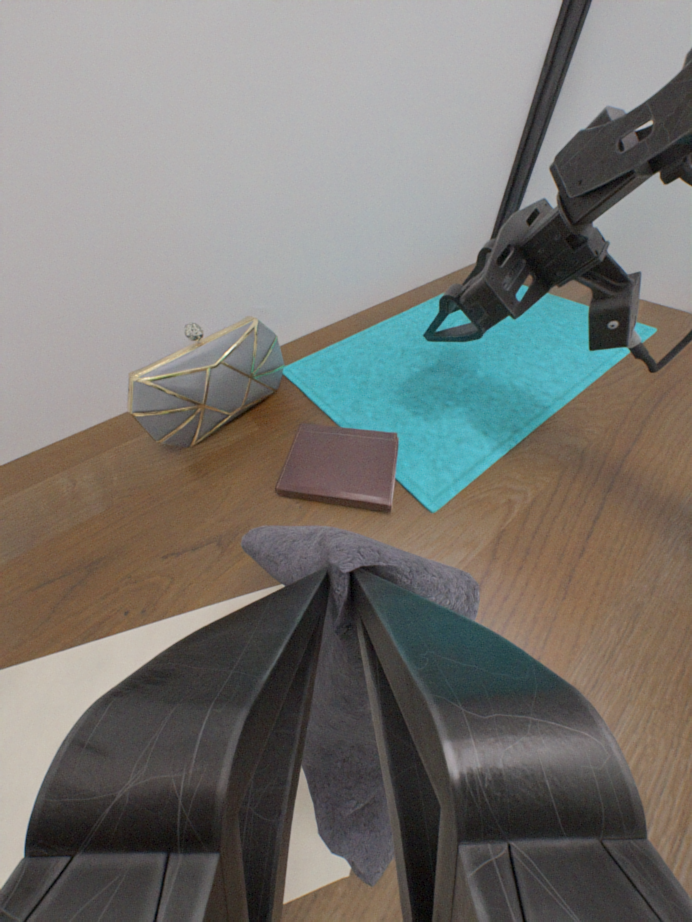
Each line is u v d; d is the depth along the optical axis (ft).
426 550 0.832
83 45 0.691
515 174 1.769
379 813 0.506
